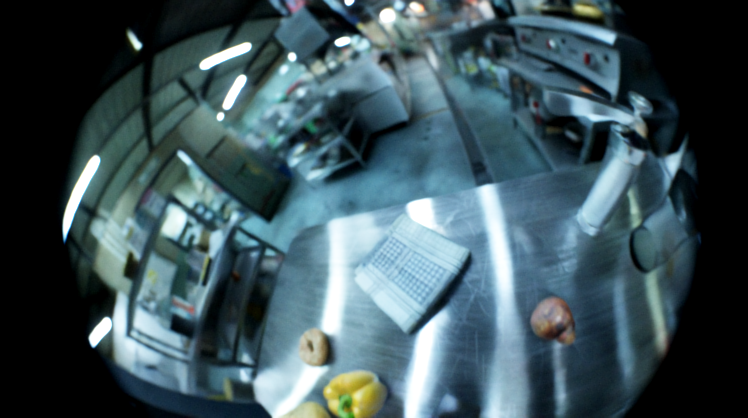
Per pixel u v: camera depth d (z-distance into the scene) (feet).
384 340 0.879
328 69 5.787
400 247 1.131
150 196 1.393
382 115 6.571
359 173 6.659
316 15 3.767
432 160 4.985
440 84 8.221
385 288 0.996
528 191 0.899
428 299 0.841
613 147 0.245
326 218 6.135
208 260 1.571
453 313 0.793
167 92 3.682
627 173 0.213
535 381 0.361
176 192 9.820
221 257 1.641
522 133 3.729
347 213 5.646
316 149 6.051
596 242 0.494
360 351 0.896
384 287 1.005
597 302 0.362
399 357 0.779
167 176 8.871
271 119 15.437
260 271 2.646
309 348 0.996
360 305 1.094
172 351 3.416
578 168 0.722
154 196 1.480
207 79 6.852
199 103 5.253
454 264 0.881
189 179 11.227
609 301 0.309
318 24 3.536
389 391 0.667
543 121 2.578
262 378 1.034
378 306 1.030
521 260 0.742
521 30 1.658
